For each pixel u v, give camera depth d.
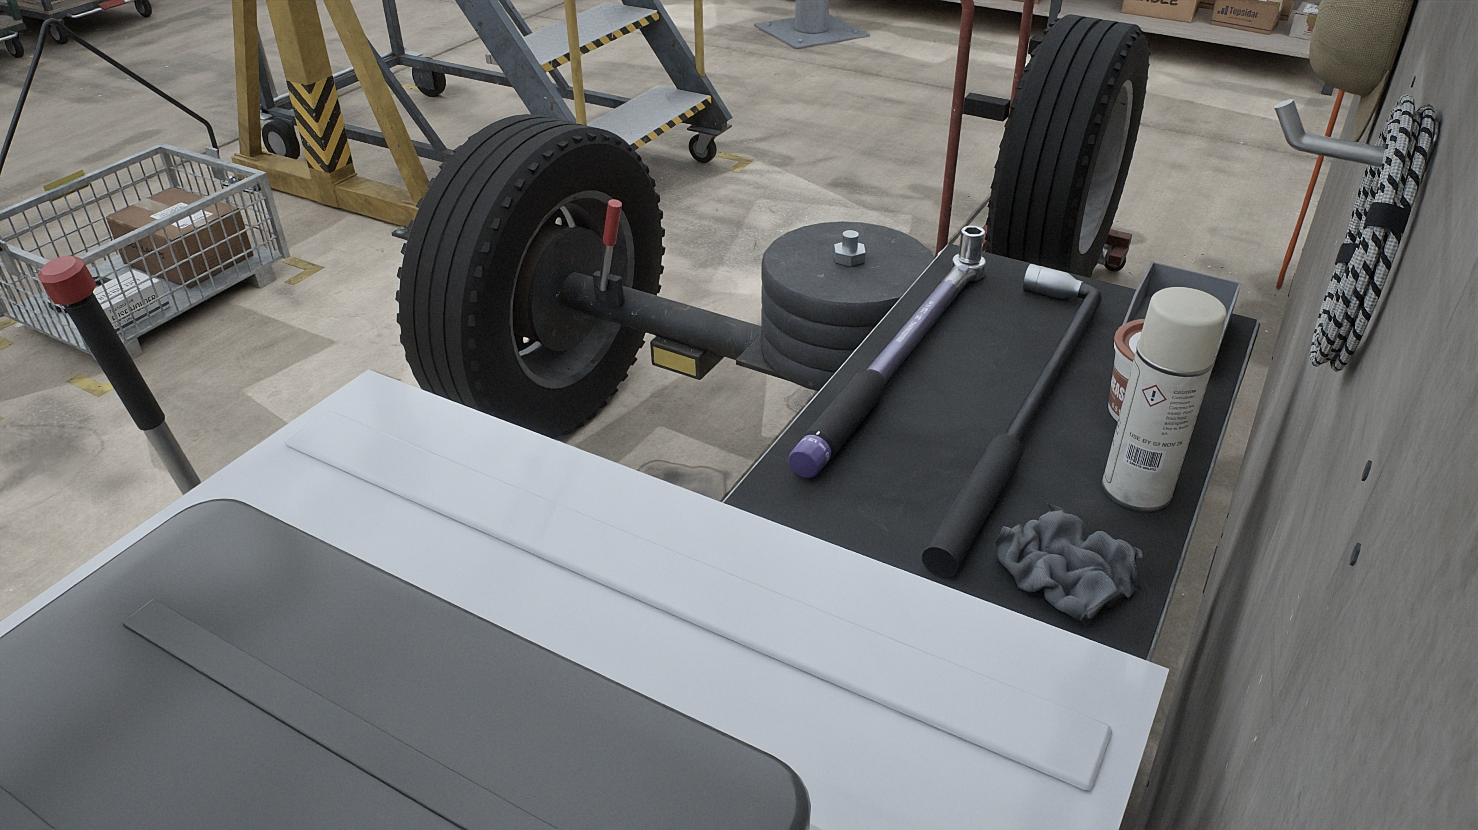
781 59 4.498
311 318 2.825
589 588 0.726
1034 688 0.655
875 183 3.490
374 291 2.938
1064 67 2.337
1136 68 2.516
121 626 0.578
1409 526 0.351
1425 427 0.379
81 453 2.363
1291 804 0.393
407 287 2.014
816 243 1.911
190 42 4.793
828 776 0.606
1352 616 0.401
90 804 0.488
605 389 2.445
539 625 0.699
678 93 3.467
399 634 0.574
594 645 0.685
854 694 0.653
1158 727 1.764
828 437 1.010
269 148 3.641
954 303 1.274
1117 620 0.868
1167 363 0.880
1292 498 0.811
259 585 0.604
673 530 0.772
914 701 0.640
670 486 0.811
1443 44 0.746
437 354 2.039
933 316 1.207
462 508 0.781
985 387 1.134
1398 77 1.128
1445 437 0.340
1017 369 1.161
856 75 4.335
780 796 0.494
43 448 2.378
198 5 5.289
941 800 0.593
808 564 0.744
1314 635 0.478
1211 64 4.470
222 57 4.607
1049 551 0.912
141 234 2.577
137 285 2.616
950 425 1.081
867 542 0.944
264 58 3.592
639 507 0.792
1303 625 0.524
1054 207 2.360
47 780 0.498
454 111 4.035
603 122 3.266
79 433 2.423
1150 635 0.855
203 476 2.298
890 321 1.242
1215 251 3.113
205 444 2.389
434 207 1.995
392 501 0.798
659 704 0.538
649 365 2.637
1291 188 3.470
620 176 2.243
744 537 0.766
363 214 3.293
